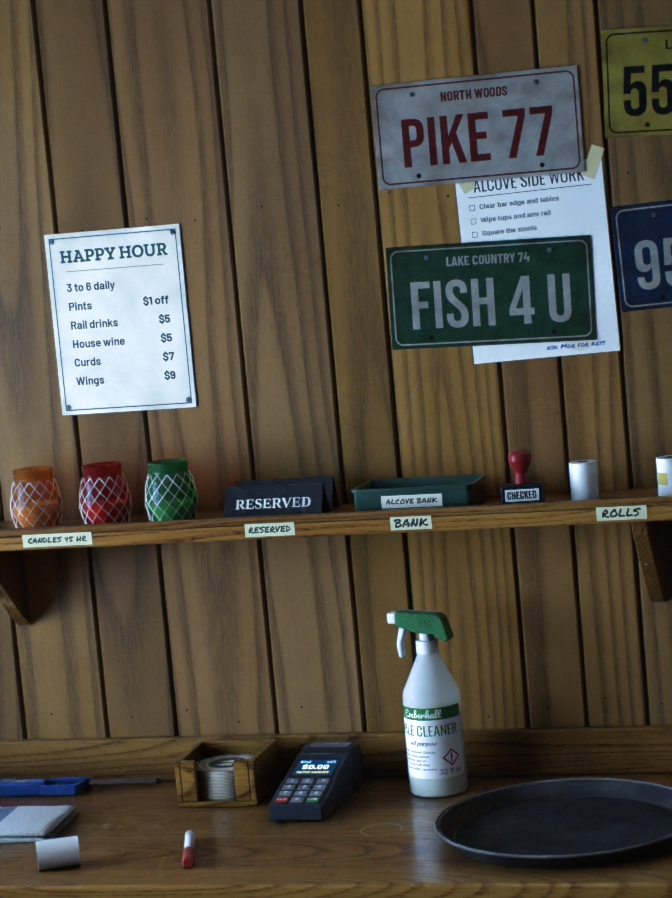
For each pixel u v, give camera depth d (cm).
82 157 337.9
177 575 343.2
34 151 339.7
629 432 322.8
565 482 325.9
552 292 322.3
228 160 332.2
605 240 319.5
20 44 338.0
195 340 337.3
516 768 330.8
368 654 337.2
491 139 321.5
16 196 341.5
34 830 318.8
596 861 284.3
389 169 325.9
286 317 333.2
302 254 331.3
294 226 331.0
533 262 322.4
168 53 332.3
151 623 345.4
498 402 326.8
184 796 329.6
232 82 330.4
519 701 332.2
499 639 331.7
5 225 342.6
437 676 322.0
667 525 323.0
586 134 318.3
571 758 328.4
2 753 351.8
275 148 330.1
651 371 320.6
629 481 323.8
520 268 323.0
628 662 327.2
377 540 334.4
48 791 342.1
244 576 340.5
